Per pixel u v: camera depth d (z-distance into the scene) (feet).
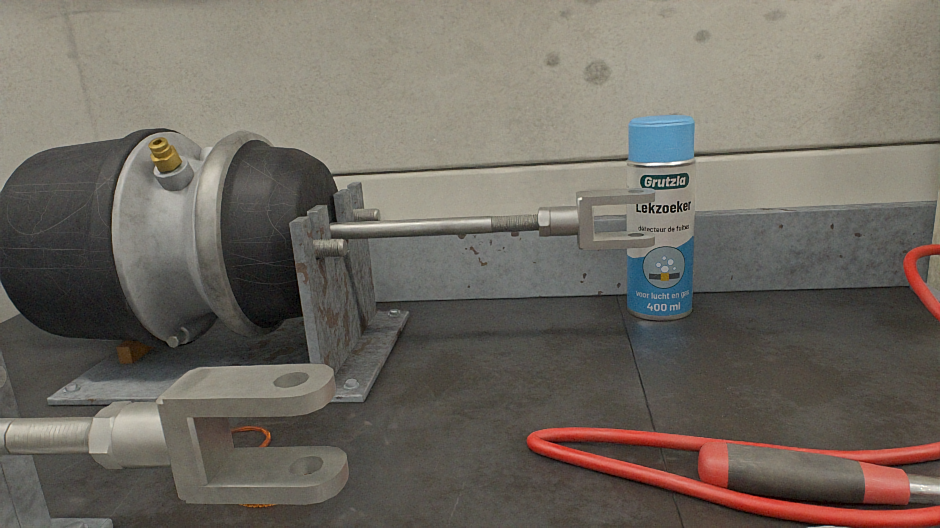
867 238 2.367
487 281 2.572
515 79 2.413
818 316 2.206
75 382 2.066
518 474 1.488
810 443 1.521
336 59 2.463
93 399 1.955
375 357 2.083
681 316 2.267
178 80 2.552
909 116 2.303
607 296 2.529
